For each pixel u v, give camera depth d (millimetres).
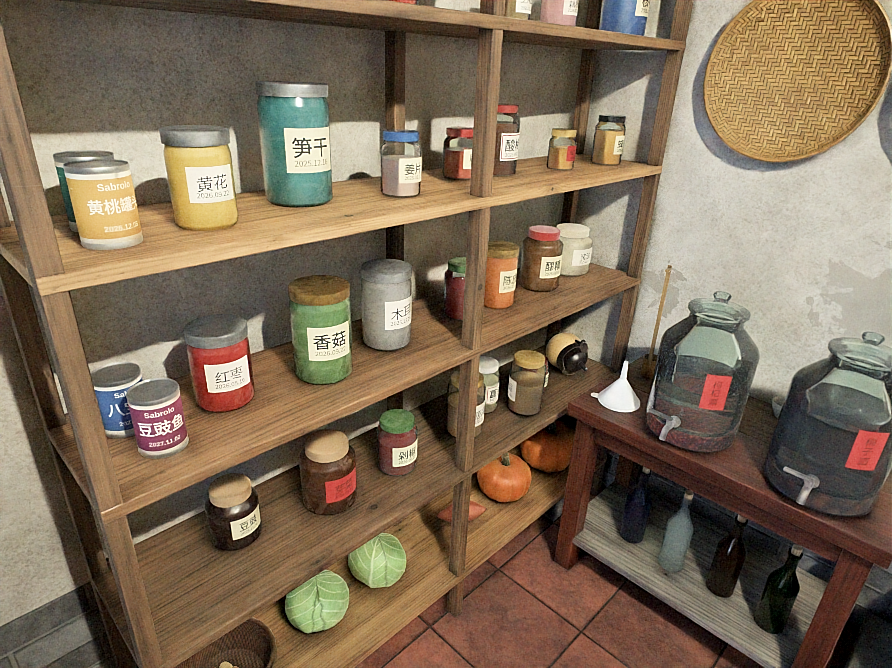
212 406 1010
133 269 715
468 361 1307
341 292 1063
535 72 1652
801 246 1508
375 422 1645
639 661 1549
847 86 1337
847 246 1436
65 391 713
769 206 1535
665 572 1651
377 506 1307
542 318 1469
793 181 1480
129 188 749
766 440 1467
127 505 812
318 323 1061
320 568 1153
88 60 894
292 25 1105
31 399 991
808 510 1233
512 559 1855
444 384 1821
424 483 1386
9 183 603
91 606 1200
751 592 1598
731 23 1443
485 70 1055
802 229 1495
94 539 1075
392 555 1492
